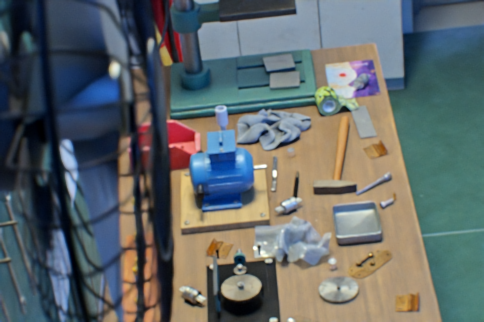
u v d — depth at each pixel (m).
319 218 3.015
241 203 3.044
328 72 3.531
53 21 0.897
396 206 3.023
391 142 3.235
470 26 5.314
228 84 3.468
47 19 0.827
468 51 5.157
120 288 0.989
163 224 1.040
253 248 2.950
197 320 2.772
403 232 2.942
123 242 3.017
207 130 3.363
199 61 3.440
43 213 1.030
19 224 1.902
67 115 1.027
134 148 1.276
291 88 3.417
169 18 4.201
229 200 3.056
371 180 3.115
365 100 3.402
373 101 3.394
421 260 2.857
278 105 3.399
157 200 1.011
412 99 4.917
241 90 3.437
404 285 2.796
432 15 5.418
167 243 1.080
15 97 1.001
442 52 5.171
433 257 4.158
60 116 1.027
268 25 4.770
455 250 4.175
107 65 1.029
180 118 3.411
